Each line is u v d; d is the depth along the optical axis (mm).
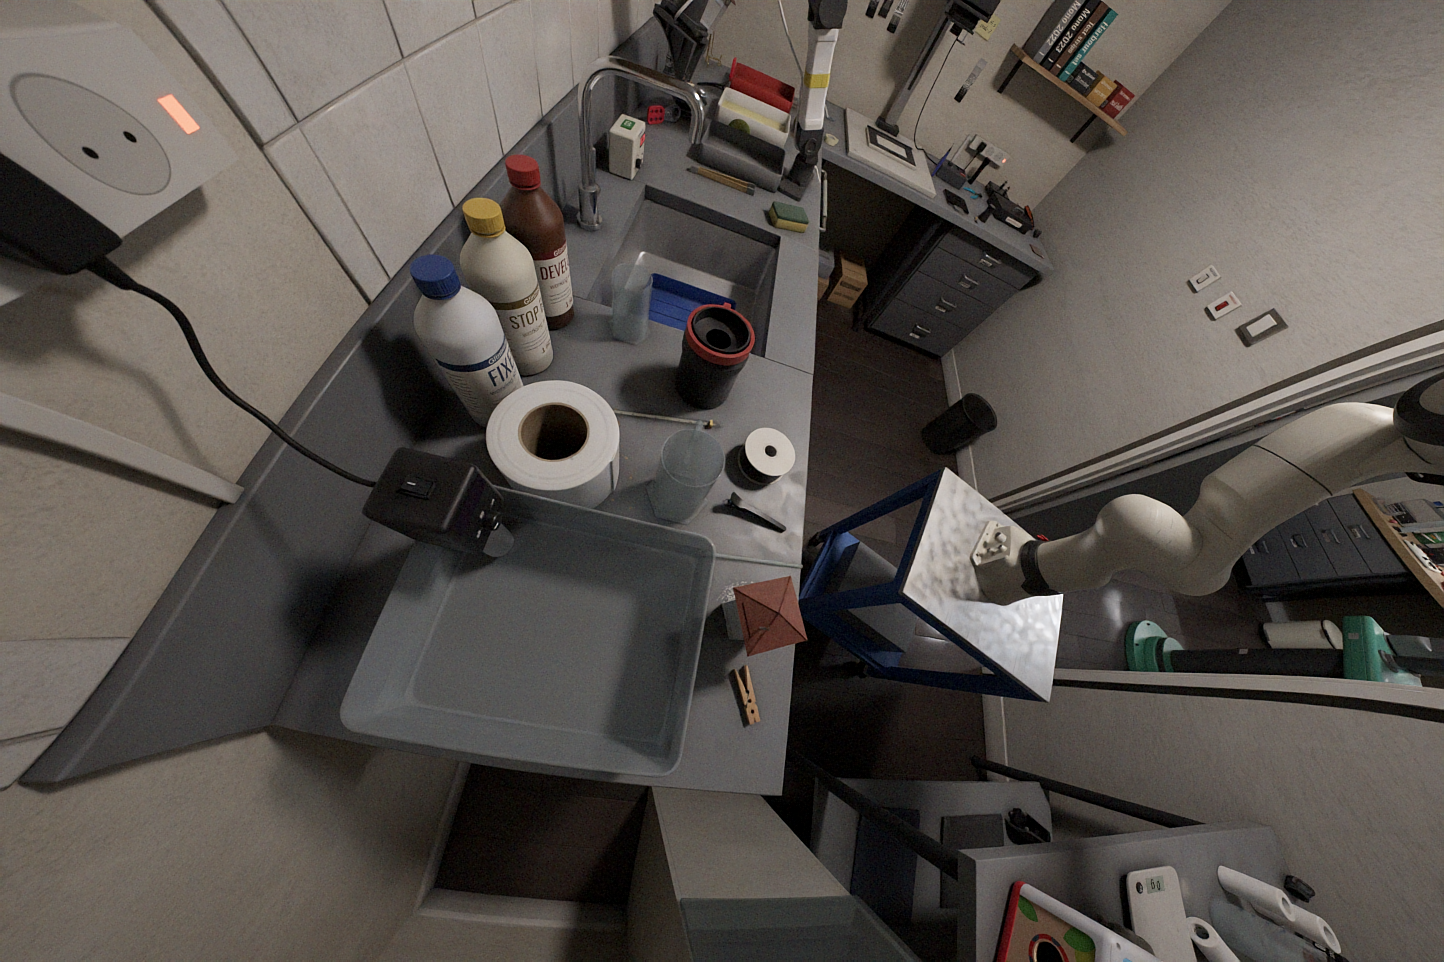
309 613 355
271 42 206
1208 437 1041
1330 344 786
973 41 1353
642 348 632
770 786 438
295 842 400
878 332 2306
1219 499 473
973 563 838
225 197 214
